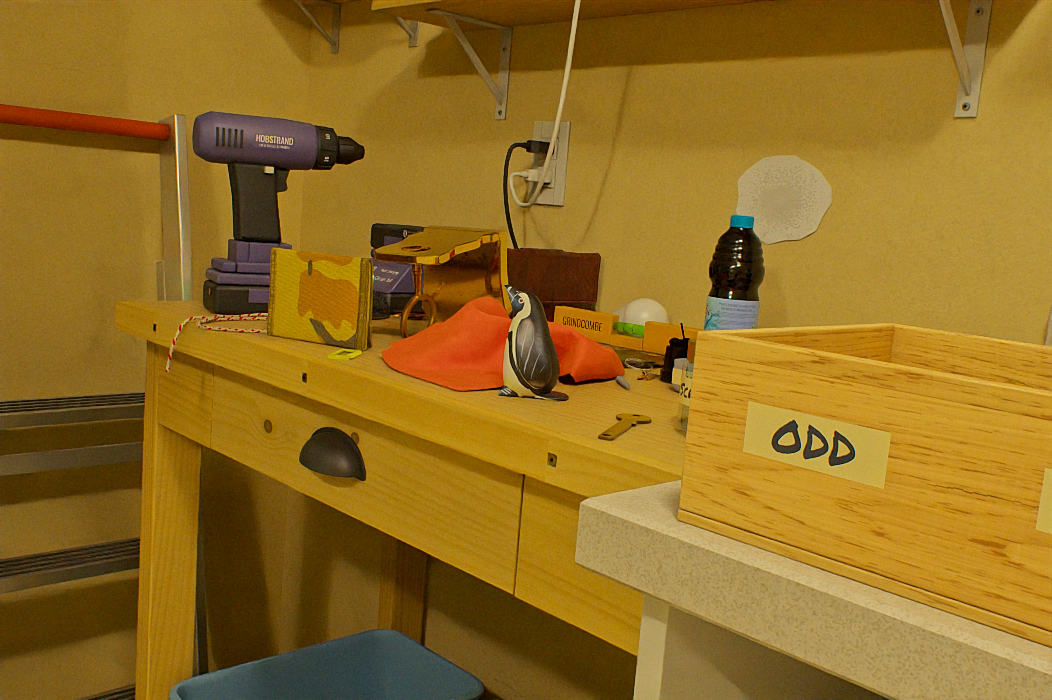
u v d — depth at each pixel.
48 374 1.642
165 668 1.354
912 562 0.422
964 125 1.012
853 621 0.424
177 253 1.661
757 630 0.458
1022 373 0.572
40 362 1.630
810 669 0.673
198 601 1.662
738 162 1.205
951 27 0.957
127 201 1.685
